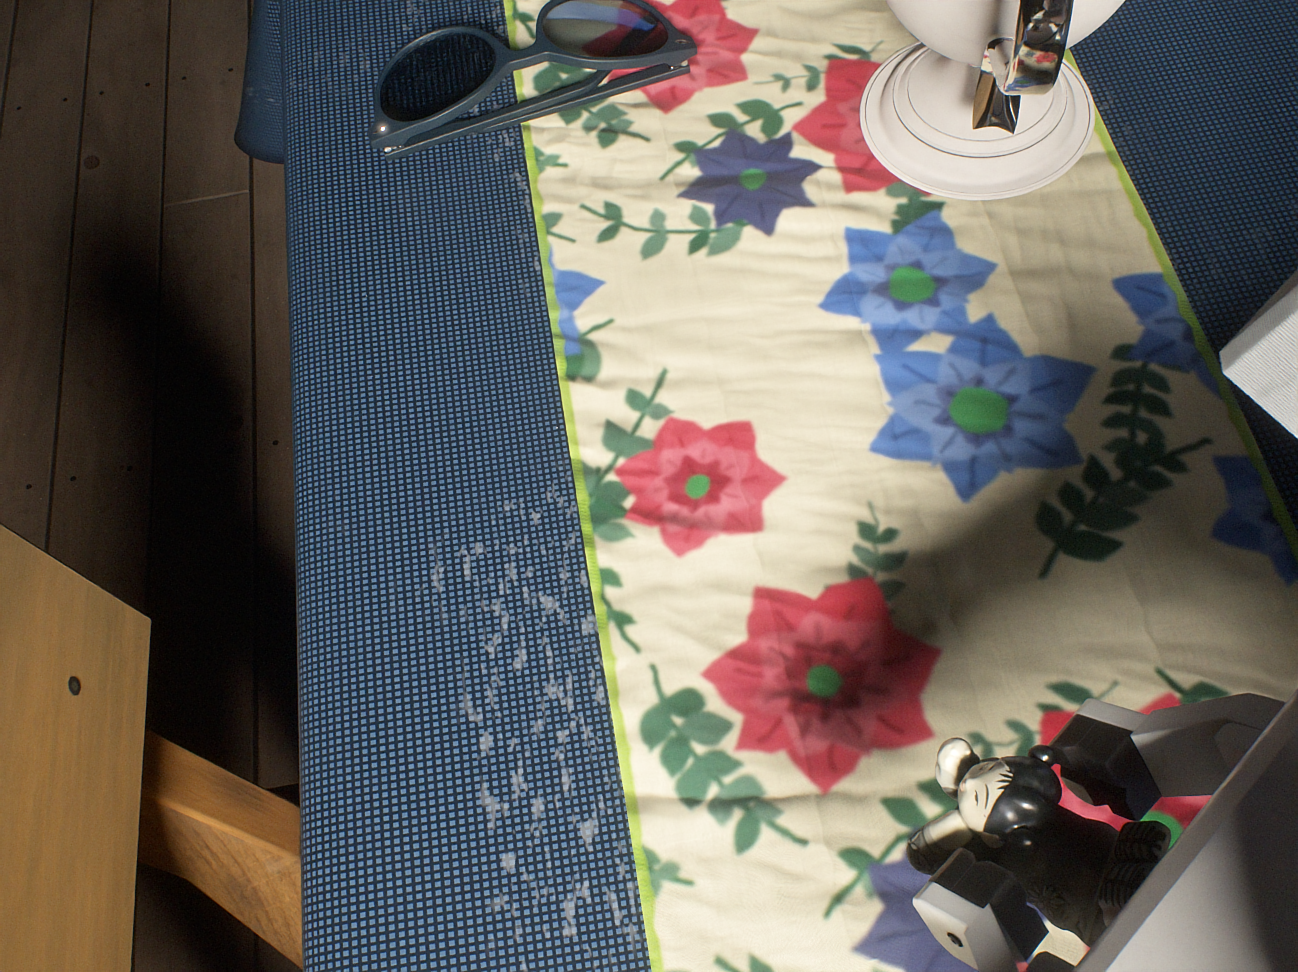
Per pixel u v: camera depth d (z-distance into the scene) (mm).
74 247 1611
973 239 519
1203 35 564
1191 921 215
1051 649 432
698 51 585
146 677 586
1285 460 460
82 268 1593
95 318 1552
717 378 496
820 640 440
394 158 555
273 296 1546
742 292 516
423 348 515
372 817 421
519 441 491
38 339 1544
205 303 1549
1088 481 461
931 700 426
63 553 1395
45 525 1416
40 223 1637
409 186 558
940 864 278
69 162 1685
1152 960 213
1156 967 211
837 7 591
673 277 523
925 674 431
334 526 476
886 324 502
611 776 424
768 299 513
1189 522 450
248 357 1504
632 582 457
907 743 420
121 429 1469
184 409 1475
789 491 470
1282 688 419
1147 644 430
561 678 442
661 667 440
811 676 434
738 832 410
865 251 520
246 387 1483
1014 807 266
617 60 547
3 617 505
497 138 570
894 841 405
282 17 619
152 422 1472
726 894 401
